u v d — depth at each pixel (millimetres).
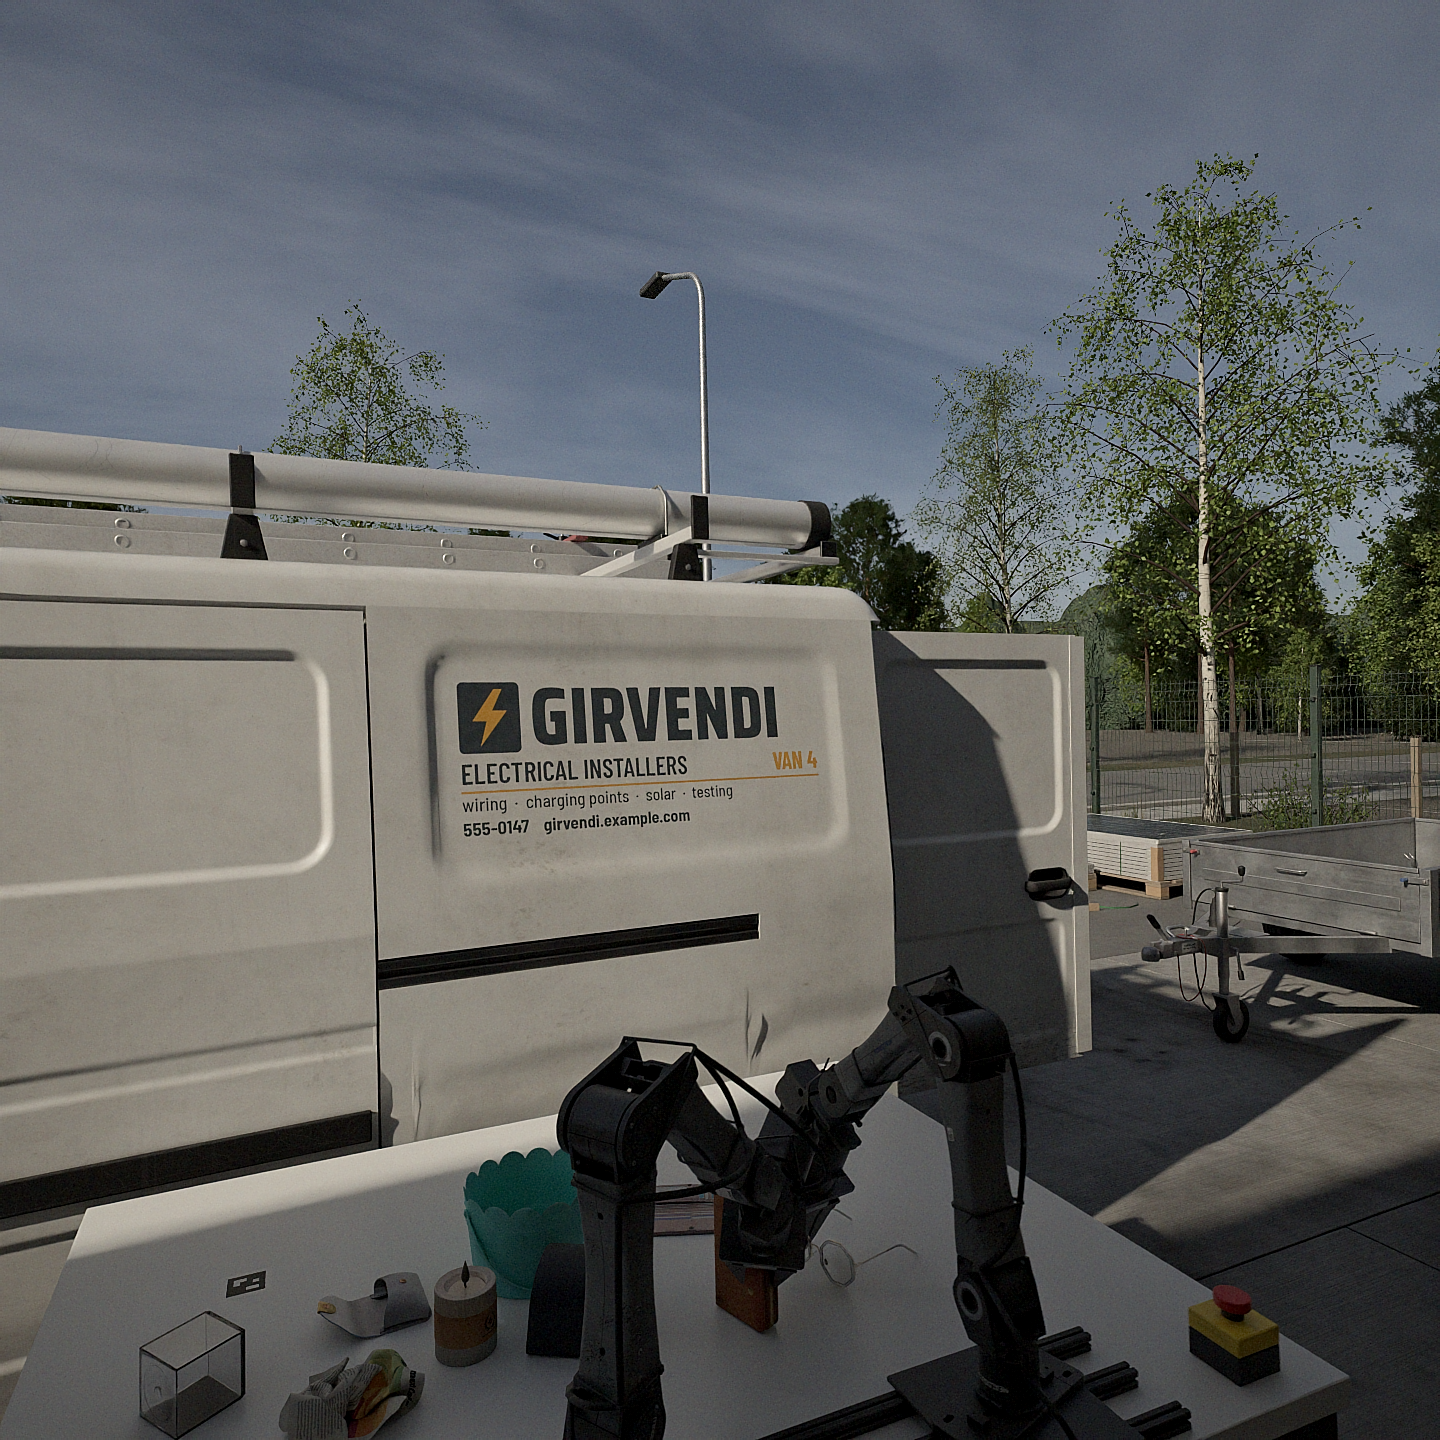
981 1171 1090
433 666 2024
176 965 1766
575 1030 2087
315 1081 1866
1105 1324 1259
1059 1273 1370
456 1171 1707
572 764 2130
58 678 1750
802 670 2410
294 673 1915
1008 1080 4136
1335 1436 1169
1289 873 4907
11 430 1953
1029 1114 3790
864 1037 2406
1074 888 2966
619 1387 856
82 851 1735
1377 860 6118
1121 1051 4465
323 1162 1757
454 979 1983
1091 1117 3757
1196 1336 1195
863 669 2479
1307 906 4831
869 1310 1292
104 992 1720
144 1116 1746
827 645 2441
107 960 1722
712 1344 1229
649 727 2217
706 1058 940
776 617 2387
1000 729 2861
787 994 2312
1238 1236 2921
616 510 2469
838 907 2374
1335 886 4707
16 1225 1669
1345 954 6136
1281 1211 3062
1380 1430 2162
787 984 2312
